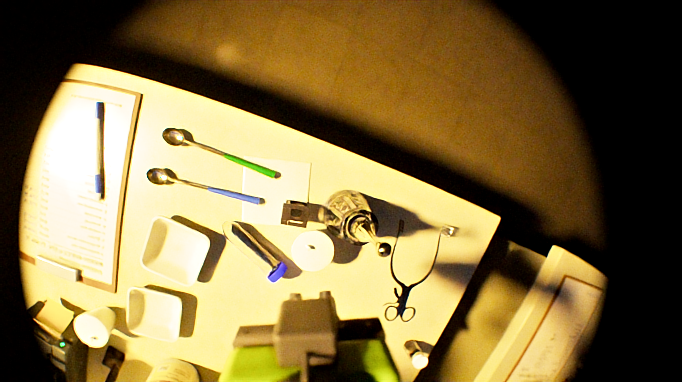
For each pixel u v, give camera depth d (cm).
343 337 15.2
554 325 53.5
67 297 40.0
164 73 106.5
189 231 37.4
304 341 12.5
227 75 110.1
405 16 109.4
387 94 119.4
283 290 43.7
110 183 35.4
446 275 46.3
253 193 38.6
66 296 40.0
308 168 38.4
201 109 34.6
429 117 124.3
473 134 128.8
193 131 35.3
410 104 121.7
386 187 40.5
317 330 12.6
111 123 33.1
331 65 113.3
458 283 47.1
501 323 57.9
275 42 108.1
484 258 69.1
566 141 135.1
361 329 15.8
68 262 37.9
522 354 54.8
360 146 125.2
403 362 51.2
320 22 107.4
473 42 115.2
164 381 39.8
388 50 113.5
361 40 111.2
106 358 44.1
